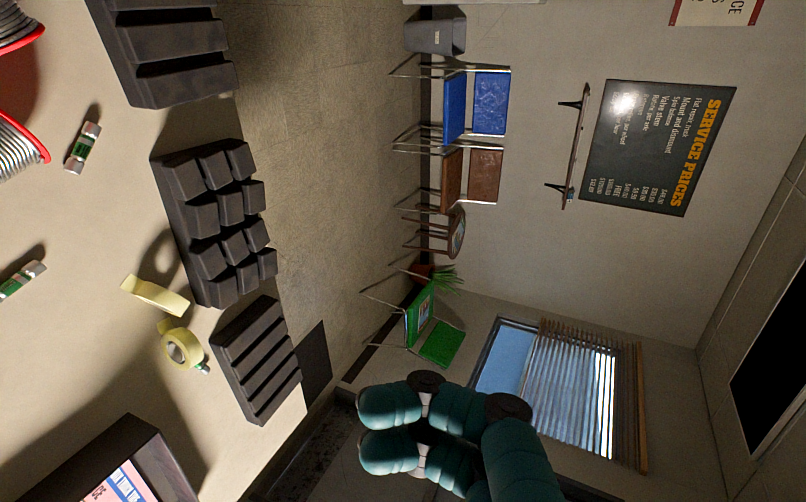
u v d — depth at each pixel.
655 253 3.224
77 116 0.382
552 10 2.724
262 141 1.905
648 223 3.135
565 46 2.794
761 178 2.690
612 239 3.318
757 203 2.768
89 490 0.414
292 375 0.745
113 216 0.430
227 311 0.610
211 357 0.600
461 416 0.127
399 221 3.580
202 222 0.479
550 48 2.838
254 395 0.659
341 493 2.575
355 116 2.581
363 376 3.226
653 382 3.169
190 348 0.499
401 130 3.226
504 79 2.973
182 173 0.441
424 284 4.015
